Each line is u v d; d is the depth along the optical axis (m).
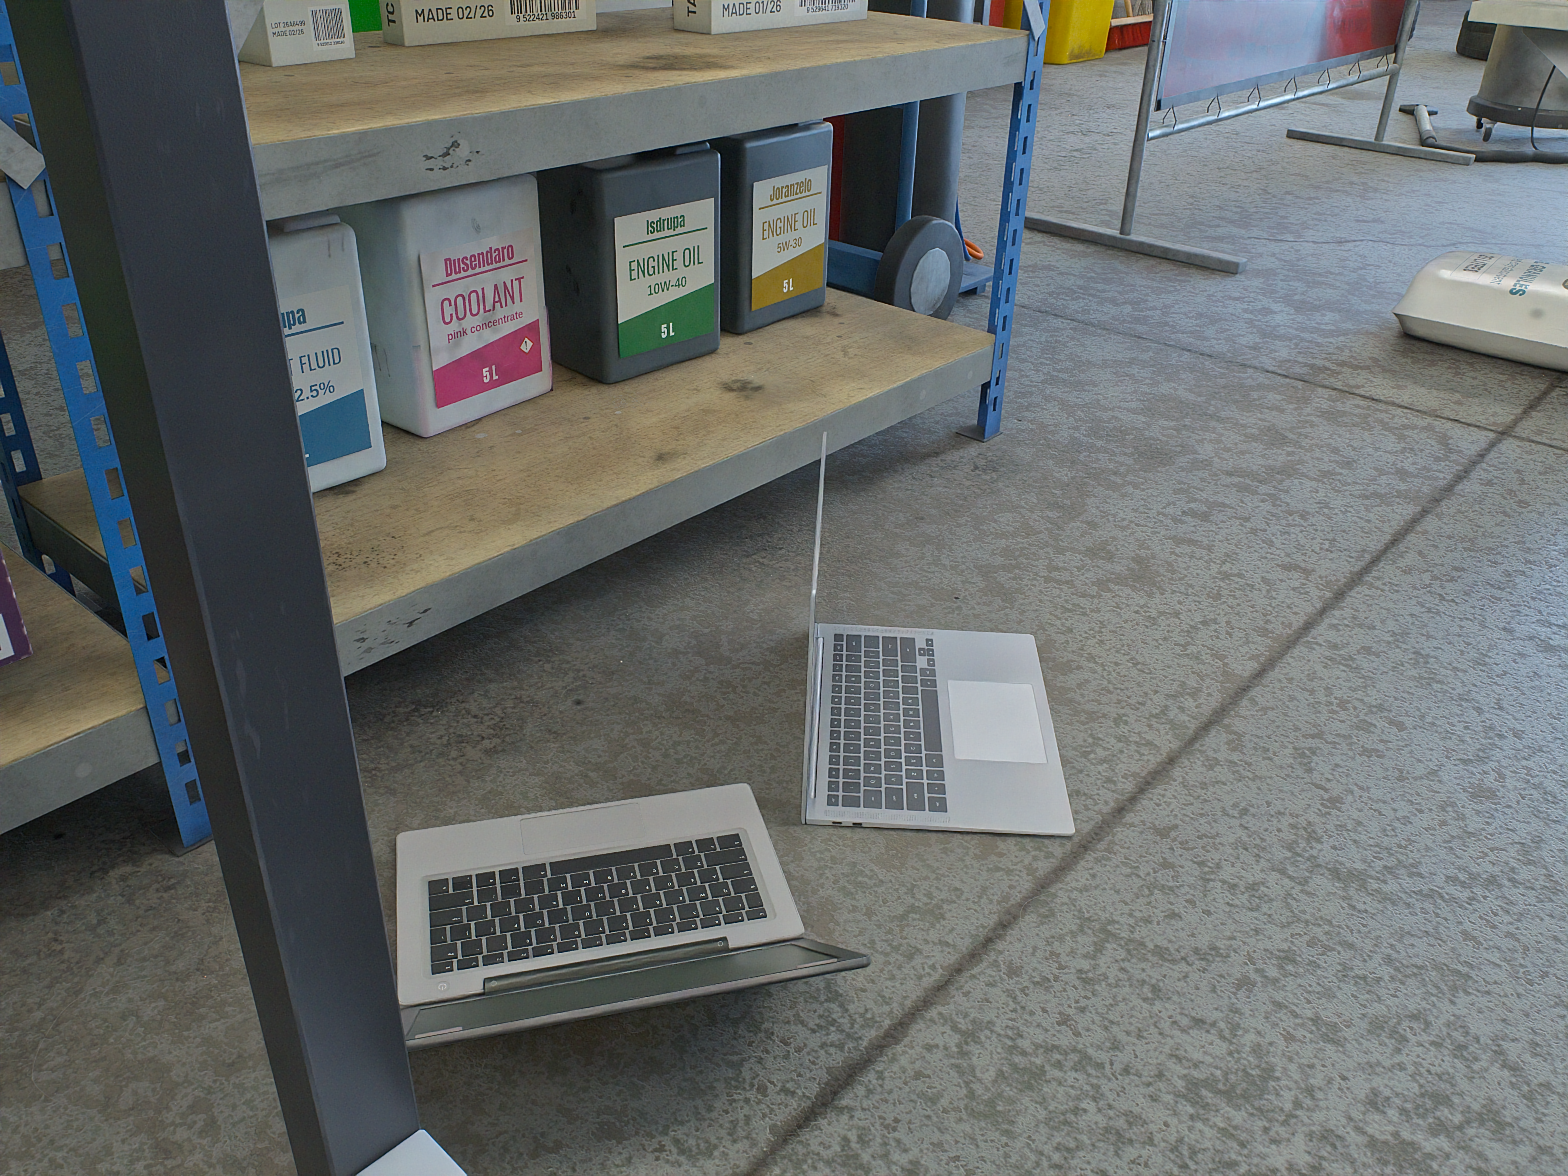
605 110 1.084
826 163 1.718
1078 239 2.731
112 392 0.371
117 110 0.318
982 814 1.077
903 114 2.020
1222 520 1.589
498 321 1.403
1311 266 2.604
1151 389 1.973
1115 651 1.319
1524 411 1.941
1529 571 1.498
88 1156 0.784
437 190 1.309
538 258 1.423
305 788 0.435
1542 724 1.229
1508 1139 0.826
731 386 1.546
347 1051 0.495
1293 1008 0.915
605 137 1.094
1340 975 0.944
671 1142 0.805
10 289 2.221
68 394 0.831
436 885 0.975
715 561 1.458
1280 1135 0.823
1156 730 1.202
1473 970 0.952
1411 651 1.337
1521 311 2.062
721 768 1.132
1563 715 1.244
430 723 1.176
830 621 1.353
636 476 1.319
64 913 0.958
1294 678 1.286
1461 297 2.109
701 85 1.157
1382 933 0.982
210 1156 0.787
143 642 0.931
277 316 0.368
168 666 0.953
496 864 0.996
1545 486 1.706
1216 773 1.148
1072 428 1.829
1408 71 5.138
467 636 1.306
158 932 0.944
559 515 1.238
